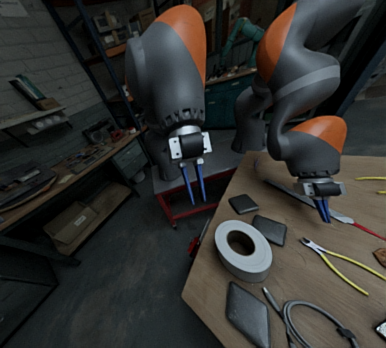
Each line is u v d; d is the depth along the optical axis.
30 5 1.486
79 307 1.357
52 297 1.497
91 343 1.185
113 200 1.918
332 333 0.431
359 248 0.522
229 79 2.191
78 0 1.298
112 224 1.867
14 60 1.444
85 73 1.800
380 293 0.462
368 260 0.502
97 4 1.829
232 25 4.362
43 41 1.549
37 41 1.523
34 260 1.602
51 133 1.662
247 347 0.439
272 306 0.470
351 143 1.751
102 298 1.334
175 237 1.477
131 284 1.323
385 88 2.229
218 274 0.540
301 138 0.519
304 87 0.520
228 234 0.530
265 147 1.129
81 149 1.859
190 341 1.026
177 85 0.248
